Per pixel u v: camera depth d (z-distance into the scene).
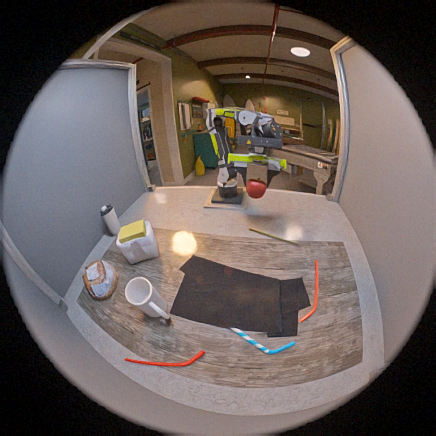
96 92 0.285
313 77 2.025
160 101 1.732
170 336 0.273
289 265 0.434
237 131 5.564
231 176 0.670
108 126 0.494
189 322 0.313
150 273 0.444
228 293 0.382
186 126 2.411
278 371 0.169
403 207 0.159
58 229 0.310
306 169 3.193
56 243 0.293
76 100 0.200
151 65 1.177
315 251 0.459
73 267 0.379
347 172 0.552
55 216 0.292
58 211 0.308
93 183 0.512
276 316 0.296
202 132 2.702
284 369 0.169
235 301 0.360
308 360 0.169
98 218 0.575
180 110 2.057
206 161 3.113
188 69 1.783
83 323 0.220
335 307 0.271
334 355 0.145
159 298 0.319
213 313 0.326
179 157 2.400
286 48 0.972
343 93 0.298
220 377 0.176
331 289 0.325
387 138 0.169
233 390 0.140
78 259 0.421
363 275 0.314
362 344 0.119
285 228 0.577
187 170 2.812
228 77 3.197
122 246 0.411
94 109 0.341
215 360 0.220
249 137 0.363
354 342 0.143
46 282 0.188
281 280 0.384
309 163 1.460
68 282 0.324
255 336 0.270
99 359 0.122
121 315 0.300
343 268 0.370
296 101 4.222
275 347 0.232
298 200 0.736
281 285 0.371
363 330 0.157
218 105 4.300
